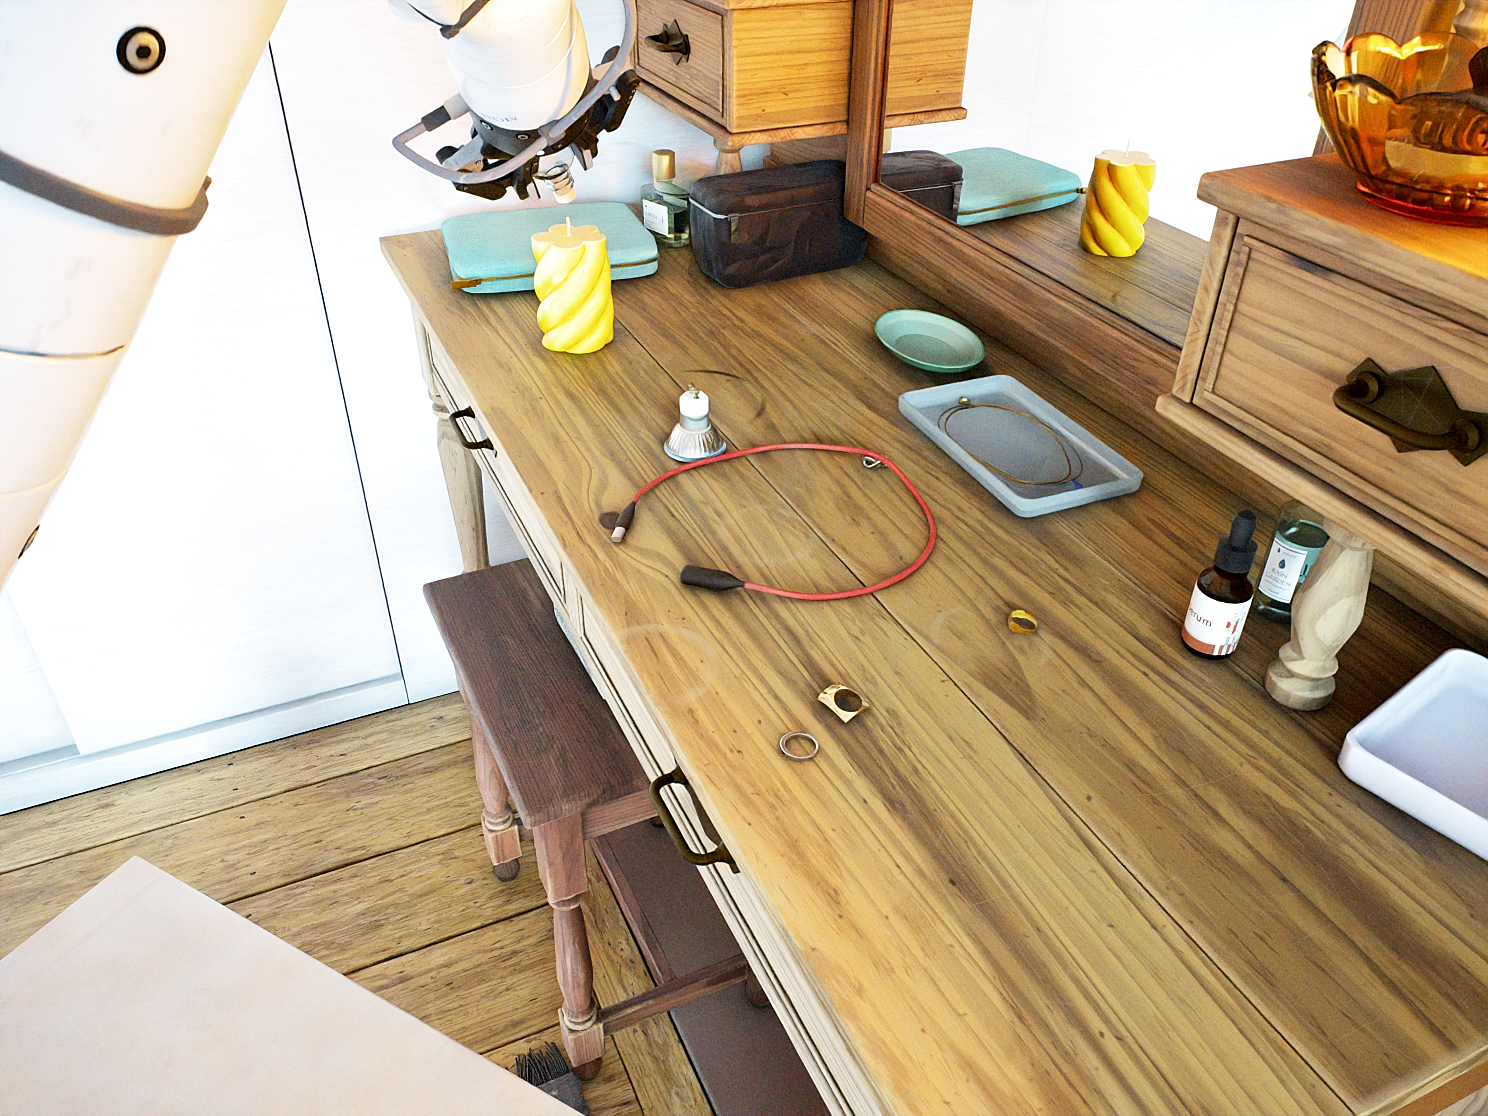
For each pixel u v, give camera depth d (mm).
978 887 567
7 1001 604
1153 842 591
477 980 1363
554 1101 561
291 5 1213
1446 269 483
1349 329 544
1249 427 613
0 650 1492
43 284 195
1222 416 628
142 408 1377
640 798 1064
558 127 630
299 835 1544
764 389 1012
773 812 607
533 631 1179
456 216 1286
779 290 1201
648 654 713
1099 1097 478
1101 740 653
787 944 553
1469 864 581
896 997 516
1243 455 612
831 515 845
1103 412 981
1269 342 588
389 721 1728
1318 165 599
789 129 1128
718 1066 1276
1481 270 476
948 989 520
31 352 203
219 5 191
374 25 1255
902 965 530
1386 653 718
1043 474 895
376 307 1419
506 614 1202
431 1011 1329
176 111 197
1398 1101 487
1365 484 553
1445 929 548
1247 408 611
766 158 1452
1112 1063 491
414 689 1750
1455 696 681
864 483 882
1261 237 577
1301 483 583
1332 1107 476
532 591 1235
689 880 1487
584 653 946
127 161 194
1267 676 682
